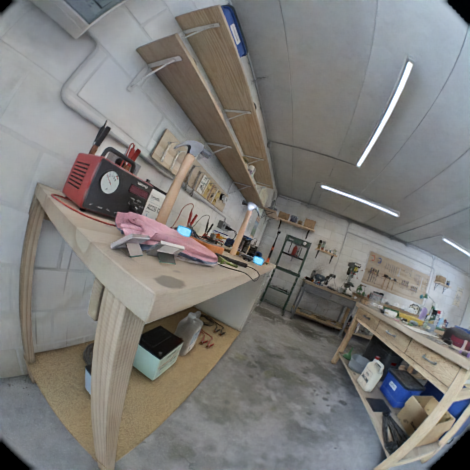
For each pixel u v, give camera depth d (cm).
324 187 275.5
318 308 349.8
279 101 154.0
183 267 30.0
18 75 14.9
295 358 166.7
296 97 139.4
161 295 16.4
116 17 28.5
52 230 46.4
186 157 54.5
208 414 69.1
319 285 316.9
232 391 95.4
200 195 130.7
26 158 30.5
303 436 58.2
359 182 221.3
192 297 23.3
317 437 56.1
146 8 33.9
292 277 380.8
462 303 199.6
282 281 385.5
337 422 68.5
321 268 365.3
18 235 33.8
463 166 73.3
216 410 74.0
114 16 27.6
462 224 128.1
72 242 21.6
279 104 158.2
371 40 52.1
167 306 18.1
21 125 24.6
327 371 146.9
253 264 97.4
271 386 110.2
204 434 53.6
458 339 37.2
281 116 175.0
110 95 47.8
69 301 57.6
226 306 175.7
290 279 381.2
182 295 20.5
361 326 295.6
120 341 17.0
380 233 334.9
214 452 42.9
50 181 41.2
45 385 28.5
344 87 102.8
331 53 79.5
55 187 43.6
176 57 47.1
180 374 80.7
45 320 45.8
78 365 50.4
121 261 19.1
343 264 351.6
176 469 27.7
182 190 110.2
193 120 90.6
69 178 37.3
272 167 294.0
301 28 69.9
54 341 49.5
